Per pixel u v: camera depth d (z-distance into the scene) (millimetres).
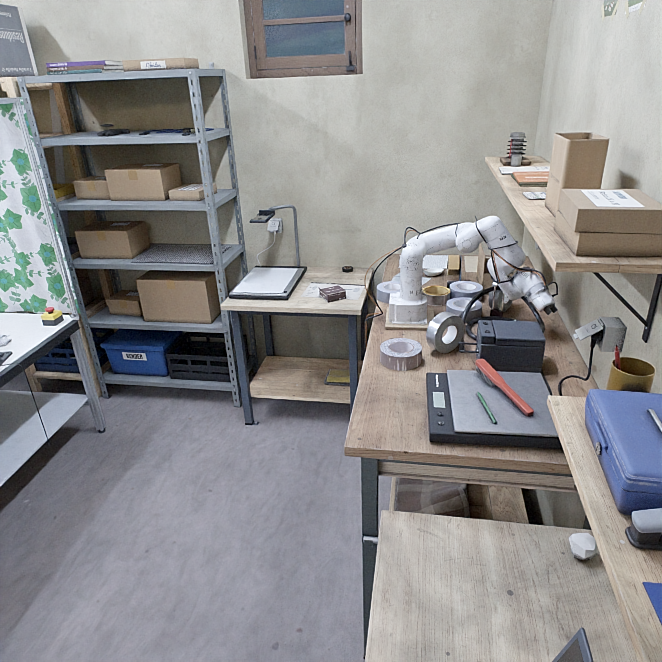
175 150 2890
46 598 1984
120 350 3128
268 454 2698
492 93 2510
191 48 2647
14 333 2474
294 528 2247
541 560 1170
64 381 3448
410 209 2816
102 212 3123
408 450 1298
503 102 2519
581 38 1849
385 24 2459
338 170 2790
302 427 2896
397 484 2199
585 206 1089
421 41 2465
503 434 1278
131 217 3111
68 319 2600
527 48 2407
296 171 2829
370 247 2946
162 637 1827
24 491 2517
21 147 2324
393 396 1518
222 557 2124
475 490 2185
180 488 2496
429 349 1768
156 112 2816
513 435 1279
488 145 2613
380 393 1535
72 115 2901
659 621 647
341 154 2751
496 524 1267
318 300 2585
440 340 1700
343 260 3006
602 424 889
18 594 2004
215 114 2769
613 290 1185
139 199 2717
